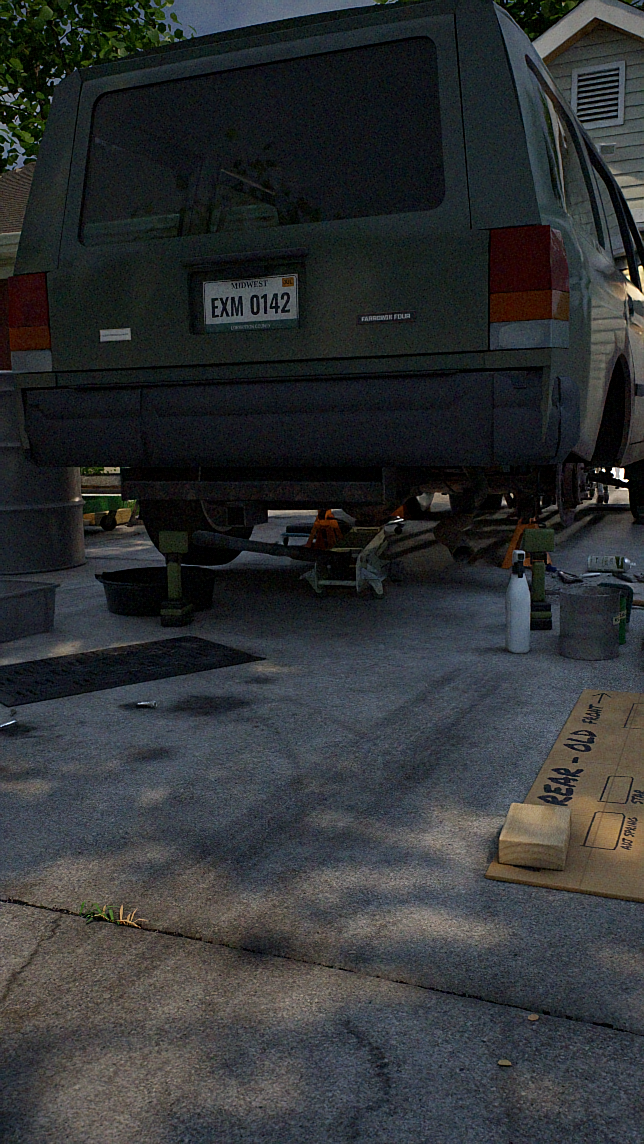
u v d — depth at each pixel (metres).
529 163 2.565
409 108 3.629
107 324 3.084
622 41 8.231
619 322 3.400
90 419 3.139
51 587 3.109
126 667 2.595
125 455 3.105
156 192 11.014
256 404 2.891
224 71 2.902
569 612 2.627
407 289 2.701
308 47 2.795
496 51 2.598
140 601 3.339
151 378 3.068
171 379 3.041
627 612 2.935
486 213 2.602
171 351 3.005
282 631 3.063
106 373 3.129
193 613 3.255
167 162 3.787
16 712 2.234
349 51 2.764
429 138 4.018
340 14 2.789
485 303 2.632
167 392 3.008
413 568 4.325
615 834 1.506
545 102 3.489
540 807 1.515
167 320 2.995
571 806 1.617
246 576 4.200
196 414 2.980
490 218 2.599
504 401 2.635
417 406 2.716
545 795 1.666
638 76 8.212
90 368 3.134
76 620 3.314
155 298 3.001
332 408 2.806
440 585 3.860
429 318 2.690
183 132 3.738
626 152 8.325
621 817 1.570
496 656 2.679
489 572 4.163
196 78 2.950
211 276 2.949
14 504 4.357
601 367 3.065
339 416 2.801
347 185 4.700
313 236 2.779
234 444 2.937
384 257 2.711
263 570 4.363
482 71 2.610
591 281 2.851
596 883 1.350
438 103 3.570
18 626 3.219
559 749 1.896
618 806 1.614
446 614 3.277
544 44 8.225
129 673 2.556
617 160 8.359
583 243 2.845
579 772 1.771
